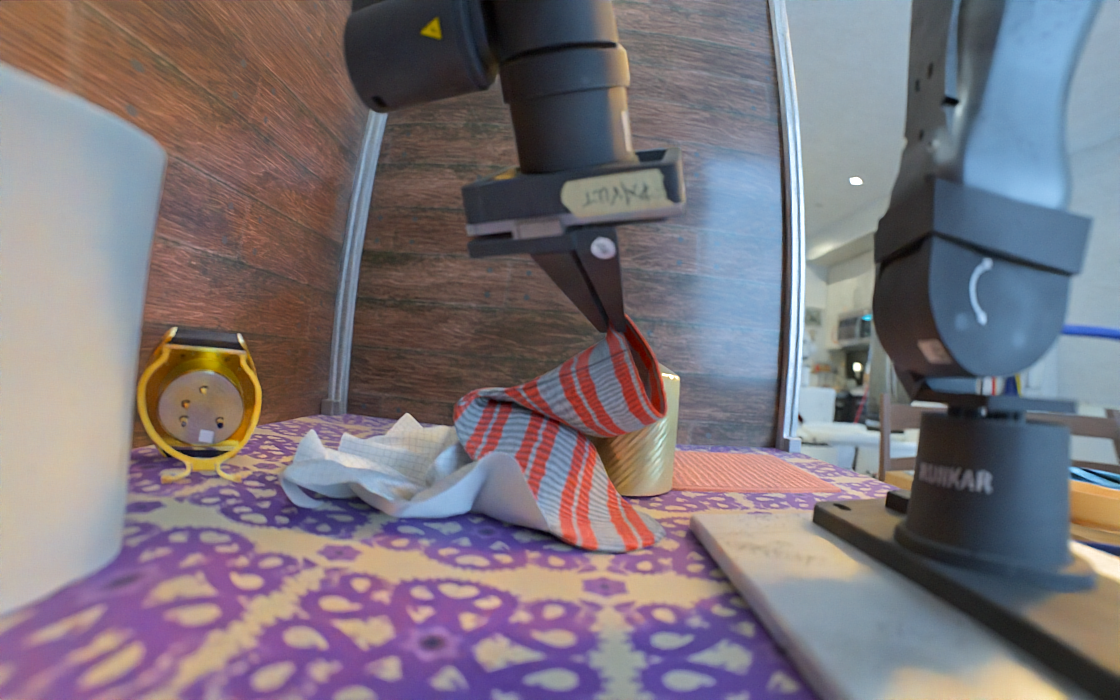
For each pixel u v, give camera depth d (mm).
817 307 5939
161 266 277
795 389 602
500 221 225
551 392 283
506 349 612
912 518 172
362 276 610
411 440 345
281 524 197
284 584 143
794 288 607
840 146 3287
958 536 146
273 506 217
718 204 628
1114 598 129
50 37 211
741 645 137
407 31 184
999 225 140
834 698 96
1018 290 142
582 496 275
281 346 463
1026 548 134
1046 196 139
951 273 147
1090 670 98
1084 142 2565
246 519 191
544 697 108
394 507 211
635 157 231
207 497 206
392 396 605
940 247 148
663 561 215
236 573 141
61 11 215
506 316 613
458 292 613
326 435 434
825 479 414
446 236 615
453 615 148
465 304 612
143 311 265
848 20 1917
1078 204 2630
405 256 612
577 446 300
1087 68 2022
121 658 96
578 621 153
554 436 293
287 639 112
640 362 309
